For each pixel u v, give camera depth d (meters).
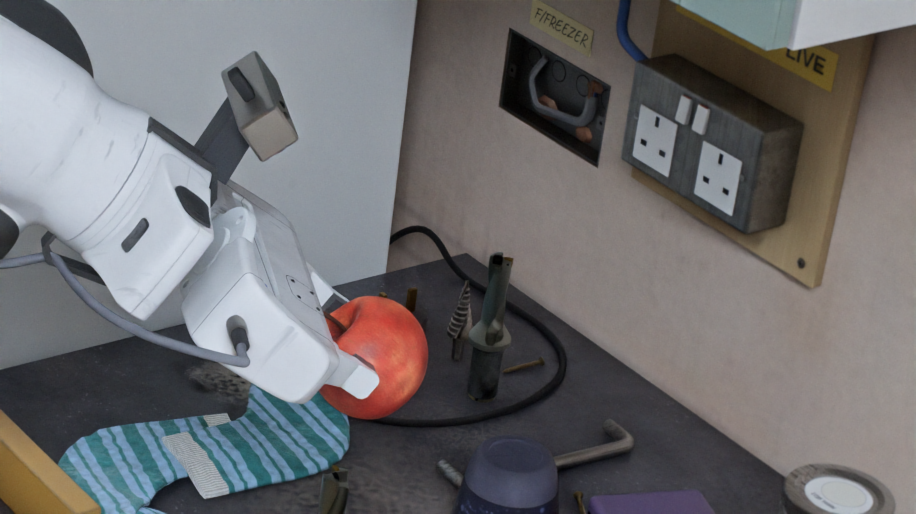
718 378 1.946
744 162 1.789
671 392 1.999
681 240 1.950
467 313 2.002
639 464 1.898
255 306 1.303
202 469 1.824
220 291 1.321
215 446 1.849
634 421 1.955
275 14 1.985
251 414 1.906
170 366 1.977
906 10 1.425
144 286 1.296
